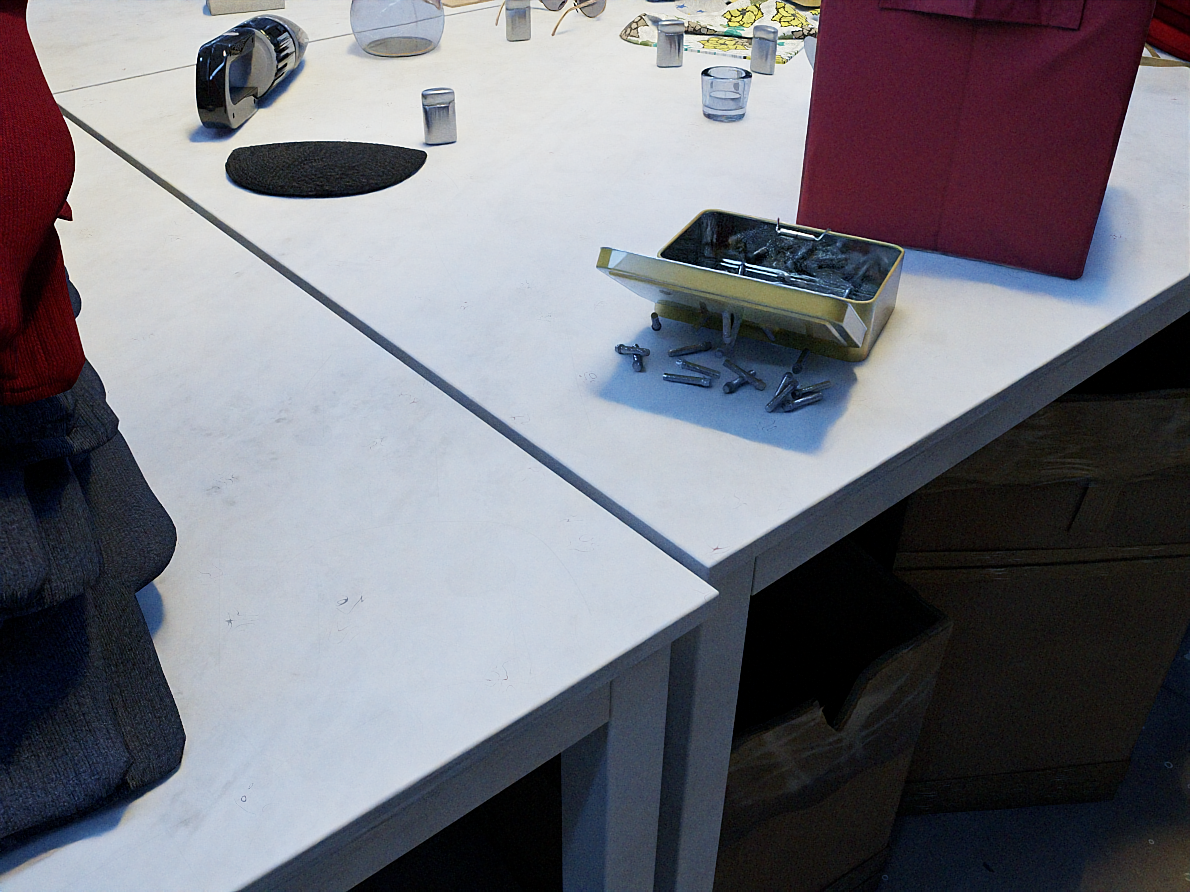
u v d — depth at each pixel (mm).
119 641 566
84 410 579
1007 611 1349
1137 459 1220
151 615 622
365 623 619
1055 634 1379
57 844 497
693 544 679
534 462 748
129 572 586
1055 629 1374
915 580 1308
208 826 507
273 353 865
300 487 723
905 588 1229
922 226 1014
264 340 882
